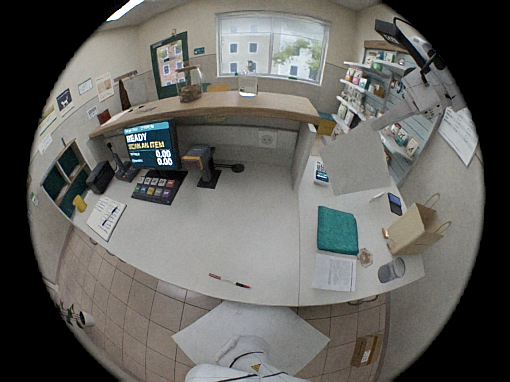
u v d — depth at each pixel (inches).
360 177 11.90
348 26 38.49
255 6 40.17
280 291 15.59
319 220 21.53
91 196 22.59
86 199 21.80
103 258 37.40
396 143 35.32
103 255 38.19
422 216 15.63
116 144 27.17
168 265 16.61
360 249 18.71
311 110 18.35
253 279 16.53
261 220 21.92
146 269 15.62
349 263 17.42
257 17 47.78
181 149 29.49
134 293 32.87
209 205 23.22
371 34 27.88
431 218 14.43
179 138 26.04
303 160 20.36
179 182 25.44
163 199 22.71
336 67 69.51
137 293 33.24
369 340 20.37
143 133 18.77
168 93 98.01
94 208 20.02
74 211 42.44
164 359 19.41
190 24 49.07
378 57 28.07
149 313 29.82
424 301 13.89
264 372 6.06
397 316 22.02
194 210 22.49
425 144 23.31
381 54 25.54
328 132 99.50
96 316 18.71
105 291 28.68
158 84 89.15
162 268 16.19
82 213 19.05
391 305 27.94
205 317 16.79
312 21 44.14
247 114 18.36
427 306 11.47
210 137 25.58
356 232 20.09
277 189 25.84
